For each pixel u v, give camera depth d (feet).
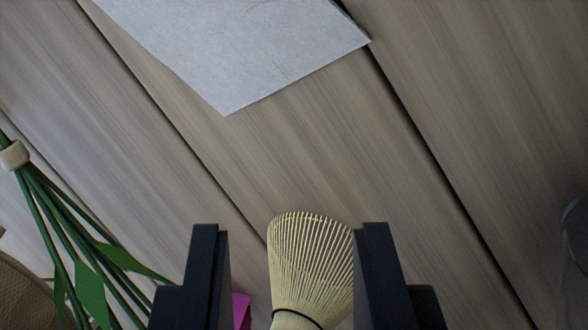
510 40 0.951
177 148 1.480
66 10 1.343
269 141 1.326
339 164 1.278
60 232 1.558
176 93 1.358
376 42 1.056
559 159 1.045
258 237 1.579
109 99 1.475
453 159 1.142
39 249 2.187
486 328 1.404
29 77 1.559
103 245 1.600
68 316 6.366
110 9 1.270
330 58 1.110
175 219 1.680
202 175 1.504
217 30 1.181
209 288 0.409
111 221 1.839
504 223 1.186
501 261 1.252
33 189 1.551
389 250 0.432
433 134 1.126
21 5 1.398
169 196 1.623
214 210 1.575
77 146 1.663
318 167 1.311
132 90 1.417
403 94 1.100
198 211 1.609
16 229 2.165
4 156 1.524
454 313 1.419
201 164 1.491
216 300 0.403
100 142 1.604
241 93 1.266
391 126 1.157
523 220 1.161
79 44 1.396
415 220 1.285
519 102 1.011
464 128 1.089
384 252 0.430
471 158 1.123
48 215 1.555
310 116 1.229
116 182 1.692
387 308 0.382
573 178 1.057
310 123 1.241
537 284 1.249
